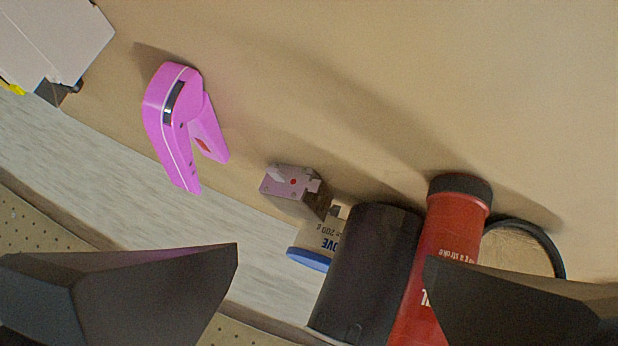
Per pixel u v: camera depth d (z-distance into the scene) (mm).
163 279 71
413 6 102
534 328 54
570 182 143
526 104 116
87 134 467
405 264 228
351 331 208
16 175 414
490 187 184
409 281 172
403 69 132
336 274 238
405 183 225
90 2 159
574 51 84
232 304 443
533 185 162
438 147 171
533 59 96
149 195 464
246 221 487
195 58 182
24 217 379
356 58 137
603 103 94
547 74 98
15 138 431
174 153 209
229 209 486
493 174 171
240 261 466
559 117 112
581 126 109
